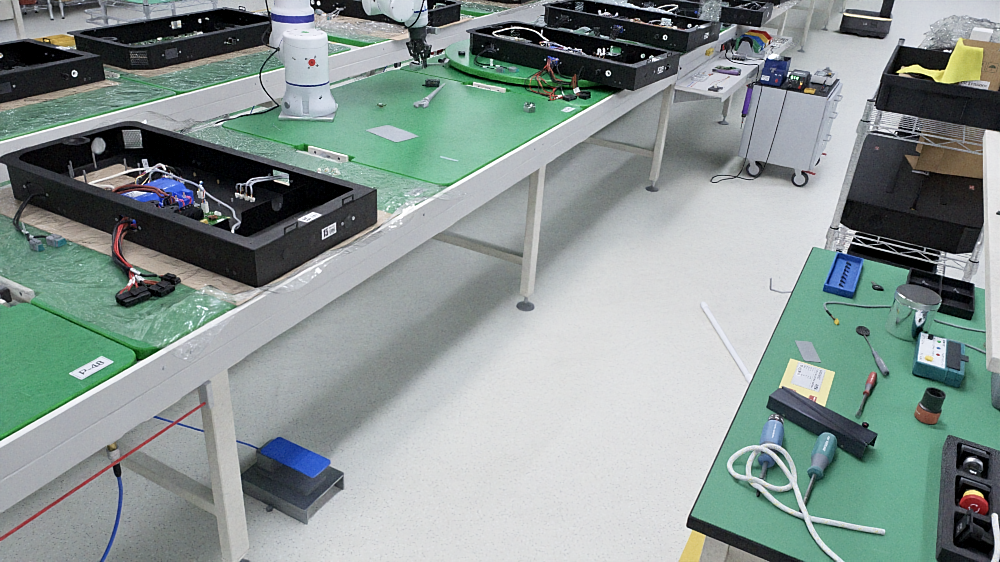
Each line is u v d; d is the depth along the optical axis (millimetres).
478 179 2555
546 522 2298
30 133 2618
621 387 2912
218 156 2336
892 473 1366
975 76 2652
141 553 2112
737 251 4011
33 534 2146
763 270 3838
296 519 2249
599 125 3429
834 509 1280
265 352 2972
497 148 2749
